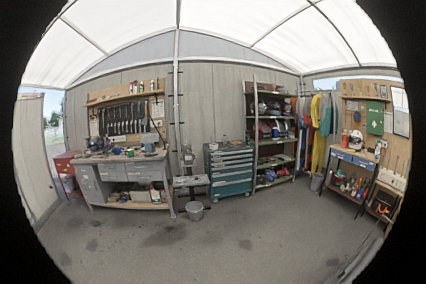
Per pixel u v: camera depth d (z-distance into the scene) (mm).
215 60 2011
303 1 535
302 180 2237
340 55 1052
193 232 1320
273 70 2254
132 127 1860
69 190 1303
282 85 2361
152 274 651
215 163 1734
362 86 868
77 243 555
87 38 770
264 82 2267
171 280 628
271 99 2283
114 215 1391
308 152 2022
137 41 1629
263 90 1792
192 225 1443
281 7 824
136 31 1396
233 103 2225
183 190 2262
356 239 425
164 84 1870
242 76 2164
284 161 2117
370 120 823
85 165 1211
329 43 986
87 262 395
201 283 629
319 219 1123
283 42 1593
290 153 2682
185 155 1692
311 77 2116
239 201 1920
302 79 2399
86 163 1214
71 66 1032
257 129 1871
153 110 1906
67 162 1182
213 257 951
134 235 1129
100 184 1359
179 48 1859
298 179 2309
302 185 2060
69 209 1053
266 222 1381
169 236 1224
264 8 964
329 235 787
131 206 1446
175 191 2269
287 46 1658
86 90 1574
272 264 747
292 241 962
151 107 1892
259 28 1451
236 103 2236
